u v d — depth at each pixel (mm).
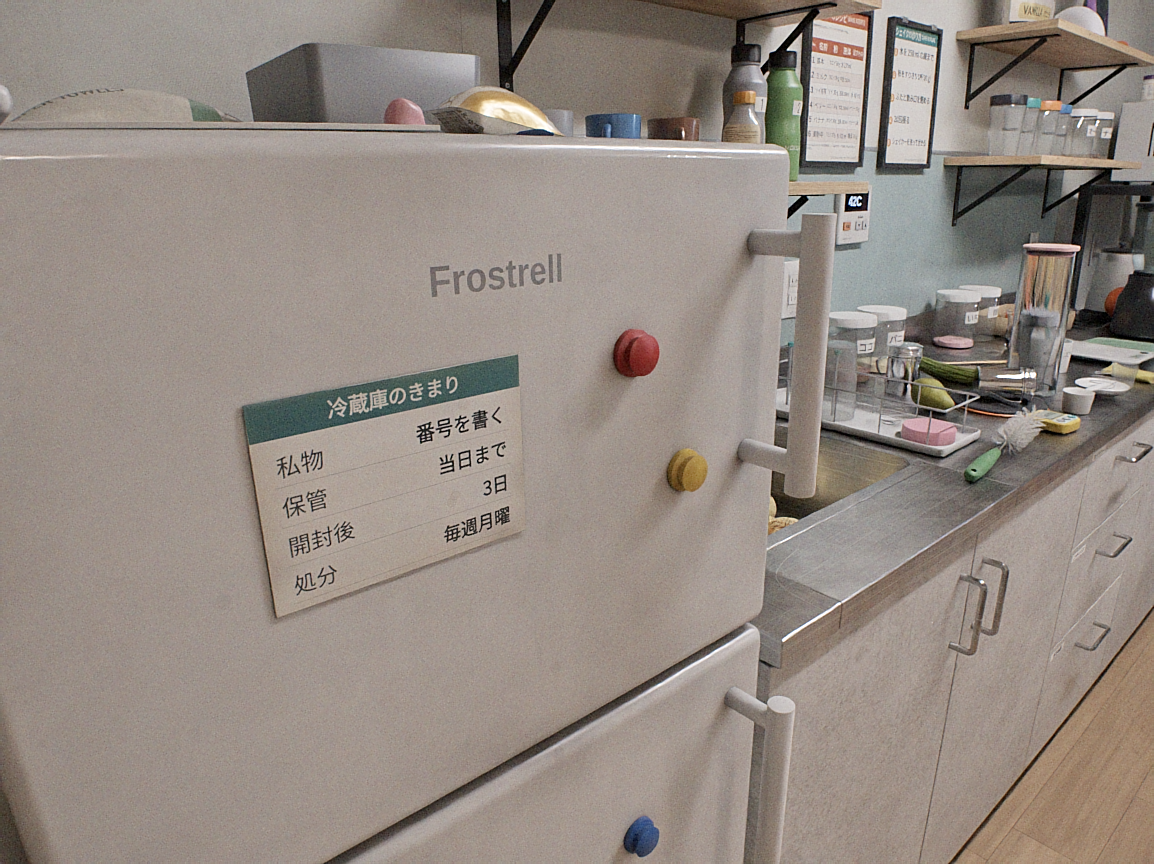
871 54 1603
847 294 1779
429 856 462
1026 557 1224
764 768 618
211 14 820
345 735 402
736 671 643
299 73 647
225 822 368
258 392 333
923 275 2002
